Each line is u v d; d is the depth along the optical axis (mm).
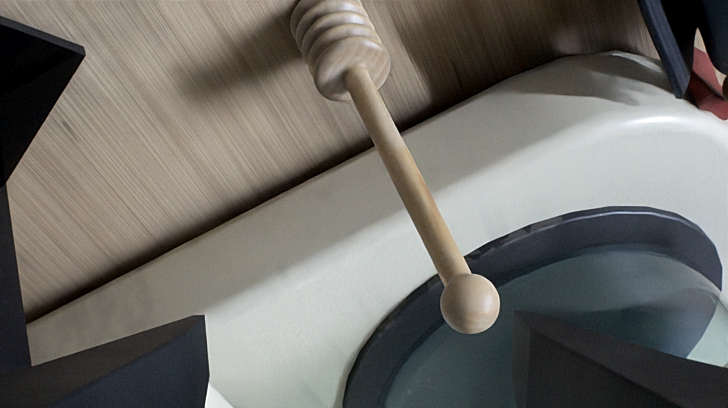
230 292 311
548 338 132
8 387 106
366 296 322
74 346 320
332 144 331
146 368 125
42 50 270
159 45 285
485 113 317
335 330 329
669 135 314
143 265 331
